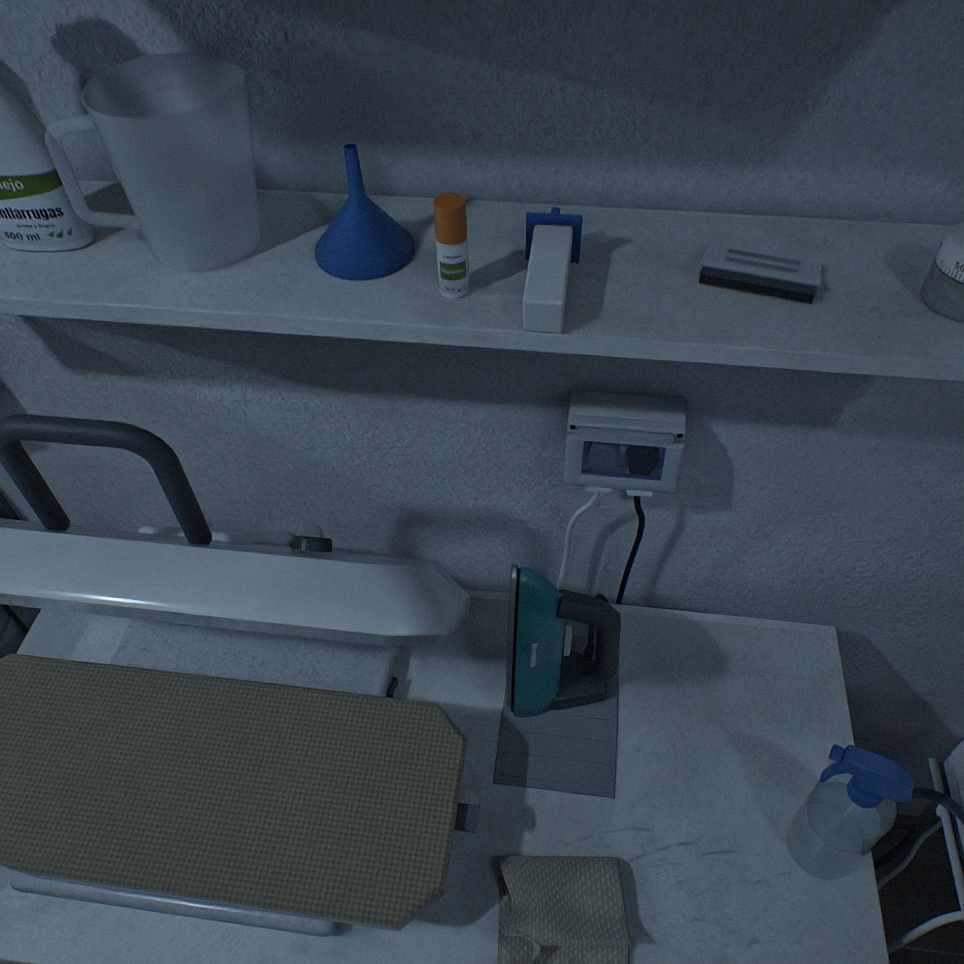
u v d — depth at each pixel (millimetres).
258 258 767
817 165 755
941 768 982
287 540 1073
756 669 1147
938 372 662
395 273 746
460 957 925
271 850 888
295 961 926
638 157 772
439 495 1173
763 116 730
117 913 962
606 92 733
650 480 979
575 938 892
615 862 968
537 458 1090
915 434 974
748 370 938
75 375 1091
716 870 978
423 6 701
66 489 1282
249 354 1022
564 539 1209
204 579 690
